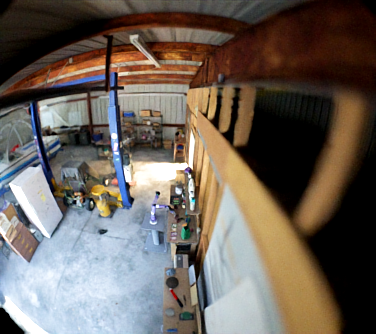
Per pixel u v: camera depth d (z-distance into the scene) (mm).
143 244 2994
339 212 780
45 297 934
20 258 1312
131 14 903
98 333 833
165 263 2613
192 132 3873
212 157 1640
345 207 815
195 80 5019
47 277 1408
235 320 508
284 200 1006
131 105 7702
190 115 4751
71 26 753
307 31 344
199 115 2714
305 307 164
